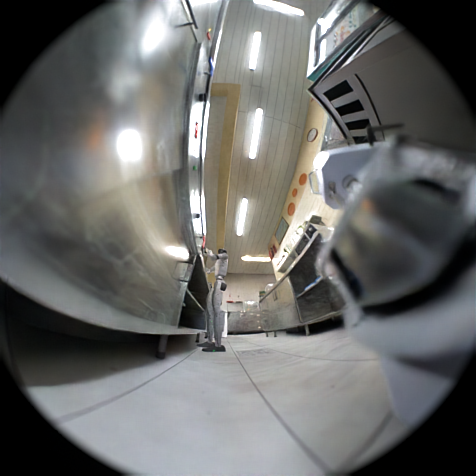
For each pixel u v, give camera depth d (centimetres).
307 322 71.8
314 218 138.9
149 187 23.2
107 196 10.7
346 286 6.5
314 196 154.8
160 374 9.8
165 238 36.7
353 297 5.3
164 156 23.0
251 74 68.0
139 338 31.1
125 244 17.0
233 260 433.2
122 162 10.6
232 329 252.8
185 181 41.7
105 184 8.6
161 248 34.0
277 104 114.3
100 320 5.5
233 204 279.4
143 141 13.3
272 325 133.5
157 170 22.2
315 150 131.2
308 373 10.9
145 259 24.6
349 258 6.4
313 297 102.6
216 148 187.3
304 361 19.1
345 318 6.1
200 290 125.2
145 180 20.8
